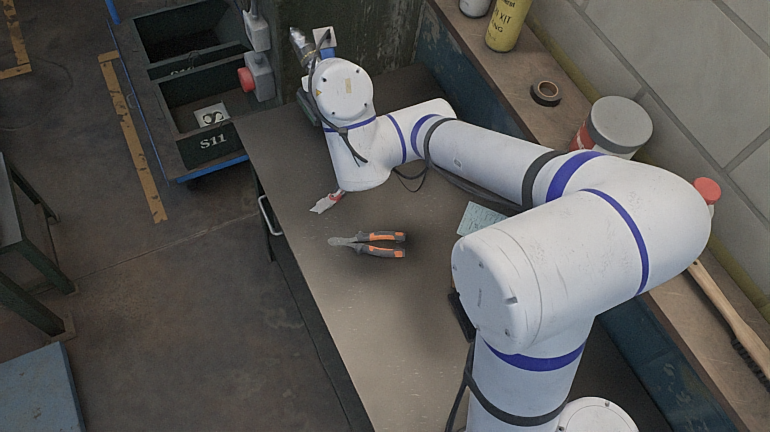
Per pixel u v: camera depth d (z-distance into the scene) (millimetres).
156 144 2214
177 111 2274
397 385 1255
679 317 941
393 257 1406
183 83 2198
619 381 1307
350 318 1320
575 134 1111
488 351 609
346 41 1757
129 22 2244
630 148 957
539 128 1110
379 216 1458
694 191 566
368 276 1375
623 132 965
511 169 757
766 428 865
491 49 1202
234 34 2409
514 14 1106
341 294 1346
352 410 1840
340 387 1872
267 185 1471
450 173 1544
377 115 1617
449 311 1351
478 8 1218
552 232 516
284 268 2056
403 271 1390
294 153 1527
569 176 646
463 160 867
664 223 533
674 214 538
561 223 523
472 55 1198
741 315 954
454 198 1506
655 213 535
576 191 581
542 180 696
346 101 977
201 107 2294
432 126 974
